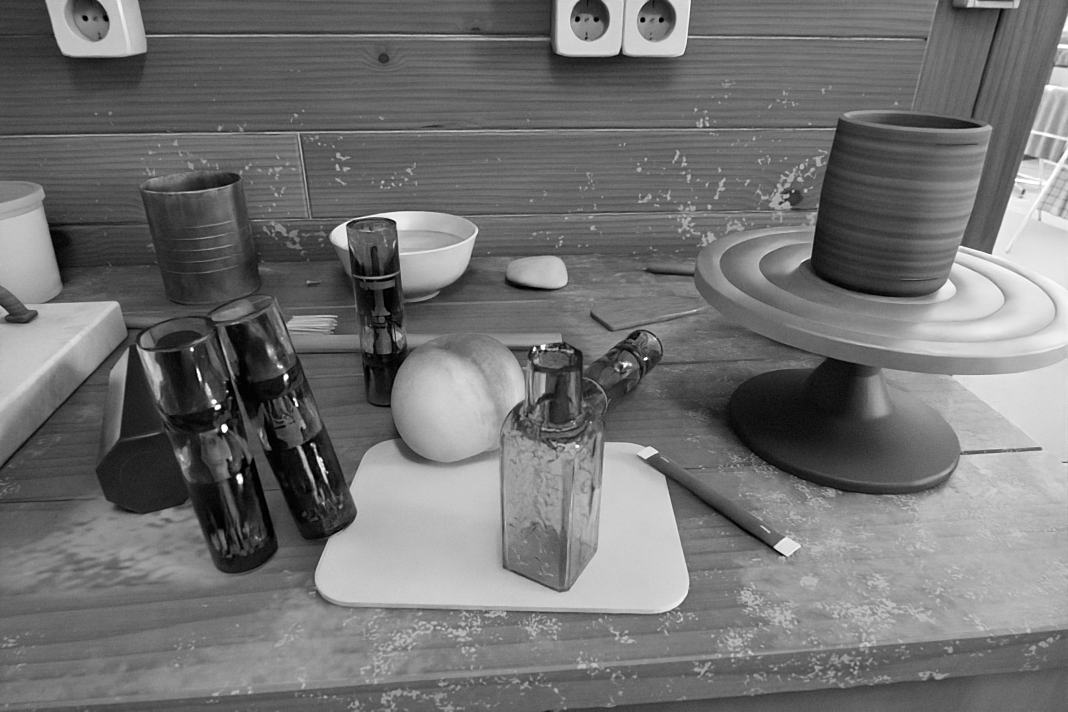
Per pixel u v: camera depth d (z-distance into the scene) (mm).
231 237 653
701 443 459
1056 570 356
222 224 642
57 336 518
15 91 677
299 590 341
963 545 372
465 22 687
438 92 715
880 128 360
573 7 670
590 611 328
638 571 349
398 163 744
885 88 756
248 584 344
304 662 303
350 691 296
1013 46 854
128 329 613
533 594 335
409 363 410
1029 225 3805
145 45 666
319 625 321
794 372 514
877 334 348
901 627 323
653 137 757
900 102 764
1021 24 843
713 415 491
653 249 818
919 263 379
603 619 326
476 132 739
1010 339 343
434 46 695
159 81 686
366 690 297
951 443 442
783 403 465
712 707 349
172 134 713
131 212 742
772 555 365
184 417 302
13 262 628
